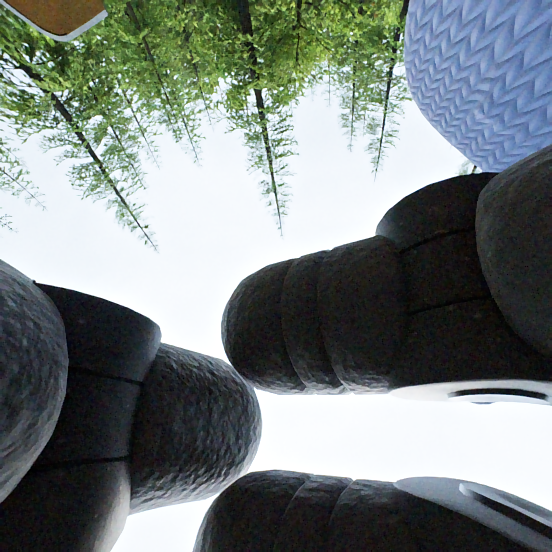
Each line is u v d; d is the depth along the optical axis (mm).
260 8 10298
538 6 176
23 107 10801
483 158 232
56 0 4278
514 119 195
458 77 219
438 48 225
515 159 207
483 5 195
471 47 204
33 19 3813
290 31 11437
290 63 11824
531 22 178
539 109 184
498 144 213
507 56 187
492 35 193
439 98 245
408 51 254
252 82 12909
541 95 182
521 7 181
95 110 12390
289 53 12884
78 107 13722
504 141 208
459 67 215
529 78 183
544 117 184
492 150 220
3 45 10072
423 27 232
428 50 234
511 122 197
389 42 14834
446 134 260
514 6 183
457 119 237
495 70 194
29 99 11312
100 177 13955
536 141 191
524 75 184
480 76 204
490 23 193
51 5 4202
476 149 234
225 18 10662
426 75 246
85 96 12988
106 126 13369
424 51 238
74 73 10979
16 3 3808
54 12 4120
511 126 198
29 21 3749
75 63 10888
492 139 215
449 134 256
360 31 11060
